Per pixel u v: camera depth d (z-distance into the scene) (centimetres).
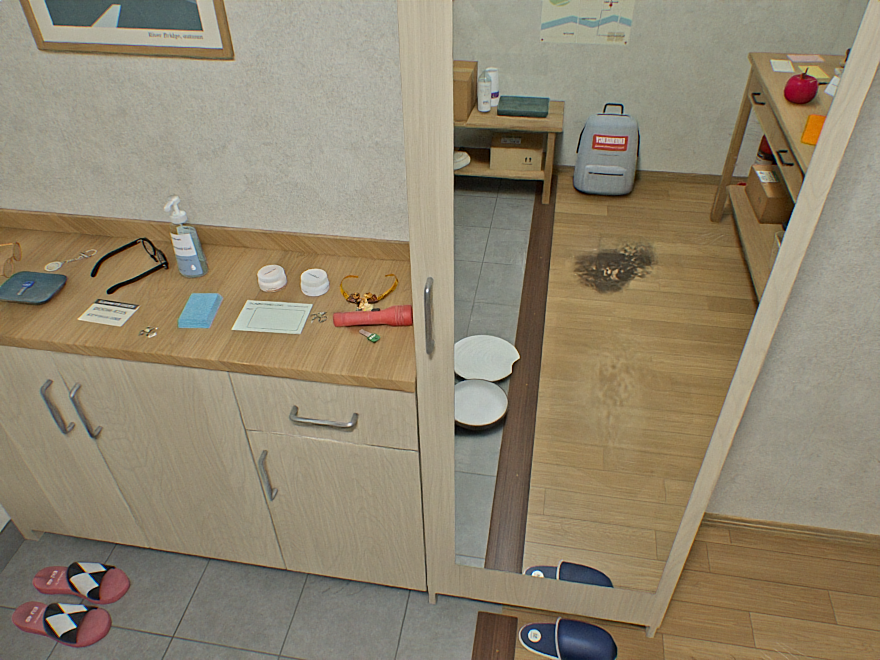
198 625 186.7
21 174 168.1
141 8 135.3
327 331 143.6
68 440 166.7
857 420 171.5
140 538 191.7
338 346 139.9
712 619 185.2
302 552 181.1
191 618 188.3
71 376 150.4
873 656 176.9
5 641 184.4
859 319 152.9
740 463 188.4
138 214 169.7
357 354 138.0
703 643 180.3
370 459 150.6
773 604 188.1
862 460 179.8
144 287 156.8
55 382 152.8
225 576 197.7
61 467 175.1
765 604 188.1
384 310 142.9
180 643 183.0
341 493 160.8
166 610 190.2
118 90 148.8
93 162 162.1
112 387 150.3
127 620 188.2
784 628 183.0
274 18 133.0
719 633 182.3
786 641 180.3
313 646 181.7
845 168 132.1
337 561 180.9
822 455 181.1
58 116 155.7
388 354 137.8
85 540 207.7
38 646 183.2
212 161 156.1
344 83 138.9
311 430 147.7
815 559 198.2
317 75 138.8
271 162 153.6
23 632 186.2
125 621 188.0
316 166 152.2
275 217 163.0
